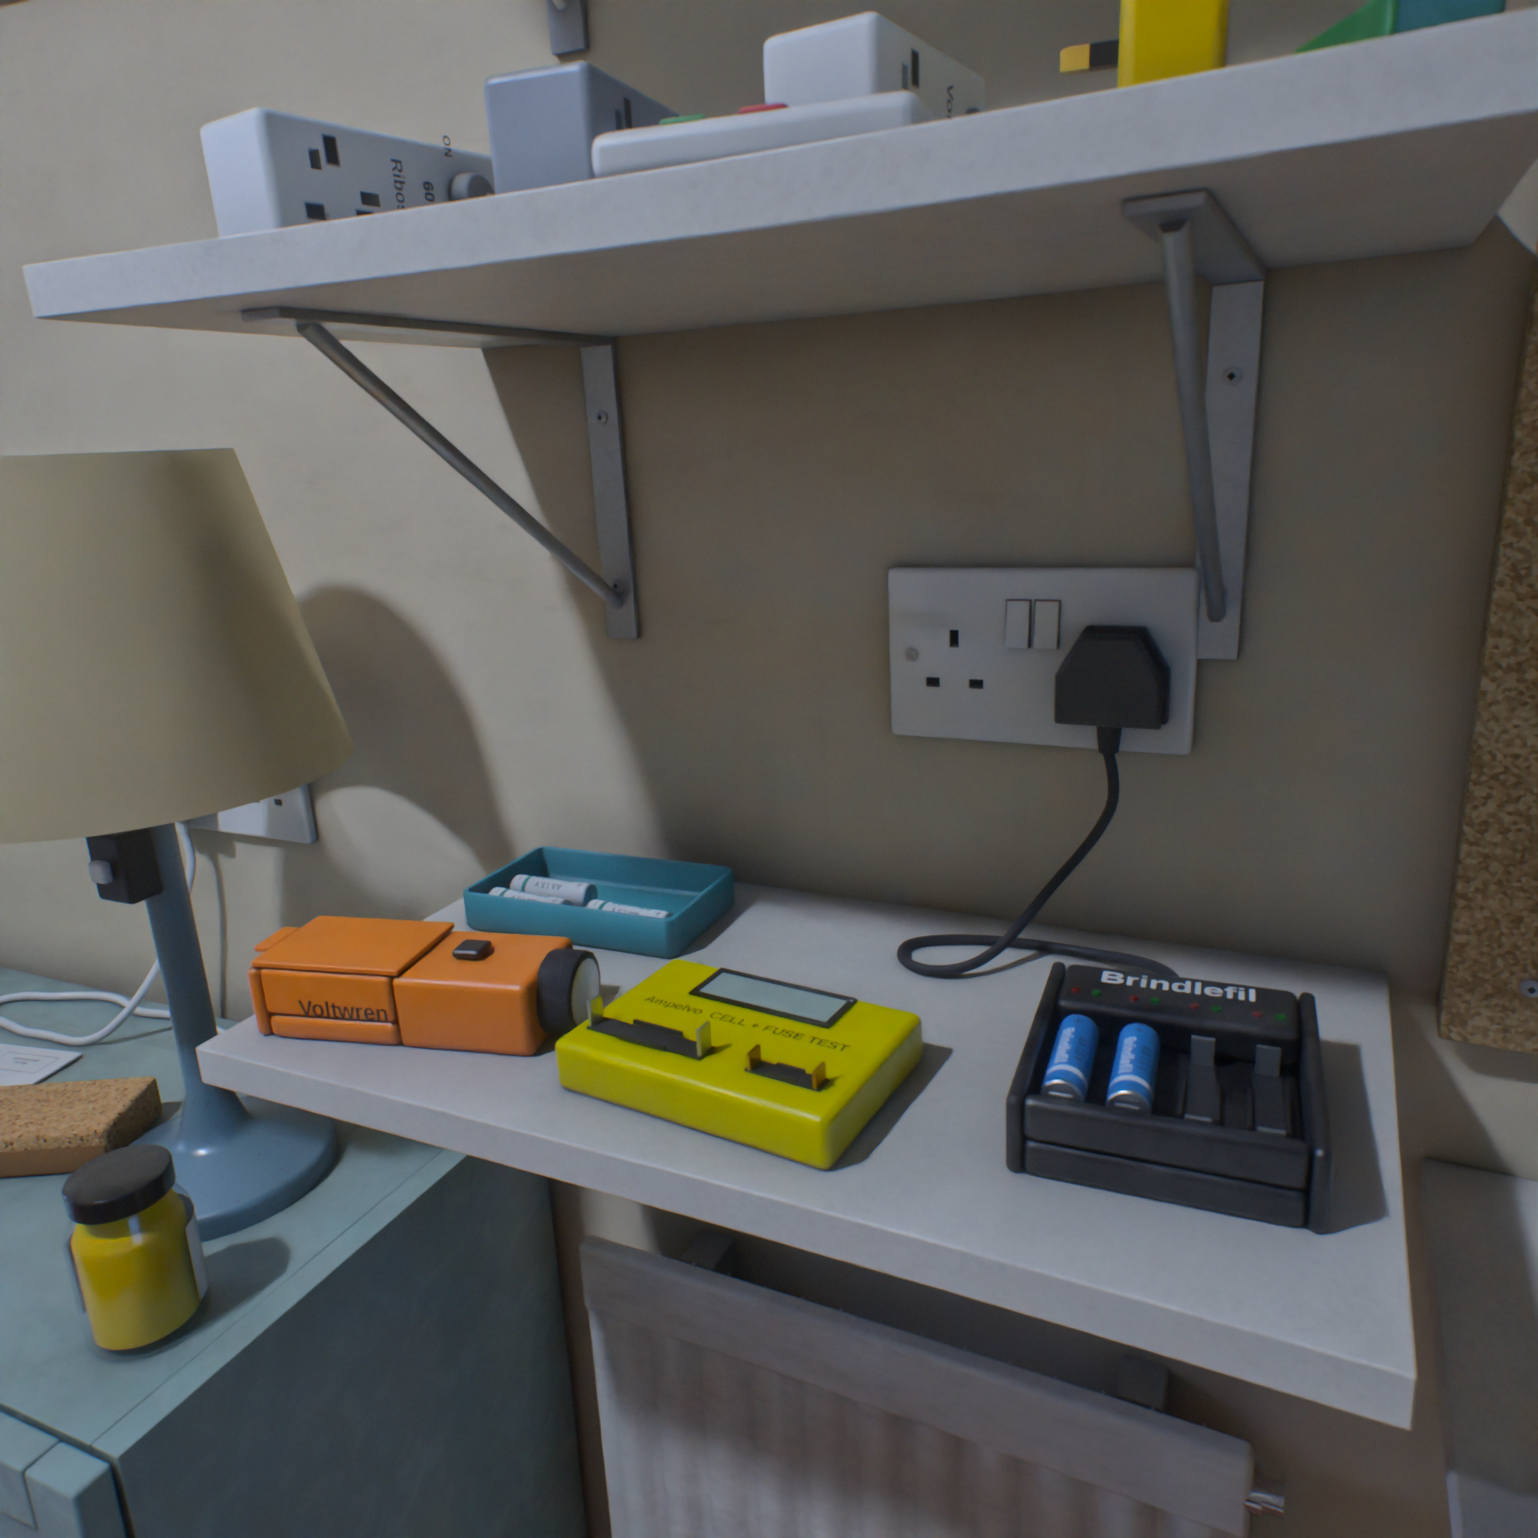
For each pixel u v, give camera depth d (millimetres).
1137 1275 351
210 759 563
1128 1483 574
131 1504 526
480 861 754
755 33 535
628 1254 693
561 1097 459
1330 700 506
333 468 717
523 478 658
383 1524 675
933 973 538
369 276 362
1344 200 317
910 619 570
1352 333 466
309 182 442
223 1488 571
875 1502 653
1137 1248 362
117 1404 546
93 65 710
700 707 648
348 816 797
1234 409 487
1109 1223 373
